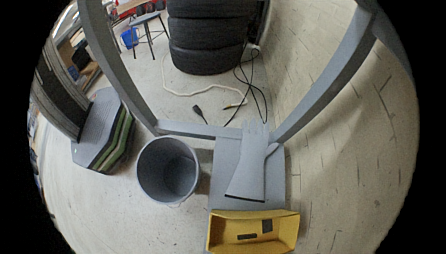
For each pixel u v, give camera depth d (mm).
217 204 379
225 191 404
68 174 374
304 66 443
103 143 363
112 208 411
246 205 382
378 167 92
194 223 468
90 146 342
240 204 383
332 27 212
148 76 905
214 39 640
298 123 353
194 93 819
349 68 143
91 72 785
